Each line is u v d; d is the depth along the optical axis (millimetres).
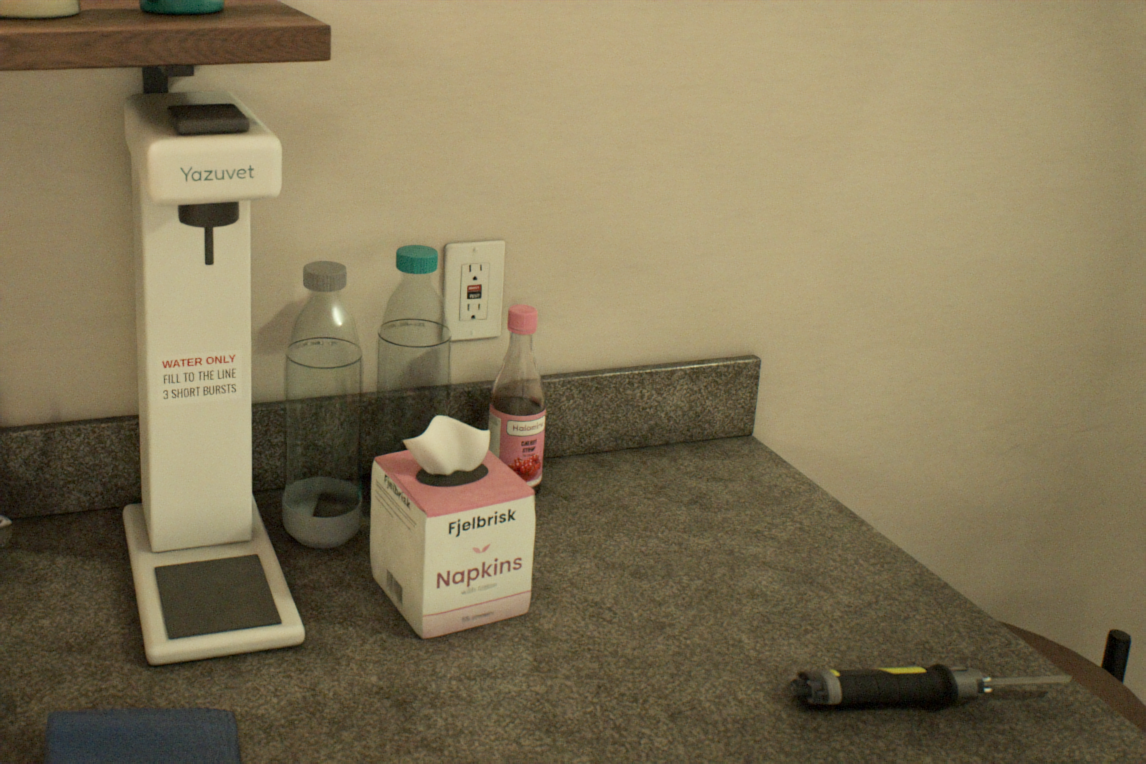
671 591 1118
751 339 1417
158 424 1107
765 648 1036
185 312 1086
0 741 920
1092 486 1607
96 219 1194
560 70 1272
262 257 1245
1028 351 1522
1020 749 917
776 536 1212
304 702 965
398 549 1072
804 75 1344
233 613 1043
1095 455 1594
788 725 942
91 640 1042
